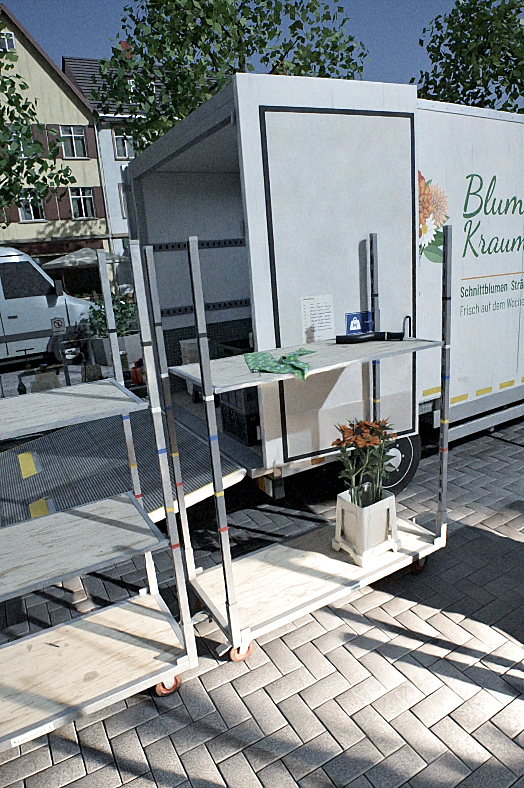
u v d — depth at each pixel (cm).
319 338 285.2
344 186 270.4
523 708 191.2
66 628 229.0
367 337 259.5
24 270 931.7
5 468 385.3
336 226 273.9
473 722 187.8
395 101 271.0
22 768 181.7
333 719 195.1
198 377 210.6
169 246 457.7
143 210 439.3
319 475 419.0
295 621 252.3
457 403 377.7
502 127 346.0
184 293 475.1
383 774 171.2
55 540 196.9
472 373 379.9
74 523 209.5
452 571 280.6
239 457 315.0
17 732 175.1
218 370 221.1
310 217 267.1
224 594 246.3
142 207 438.4
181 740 190.7
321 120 257.4
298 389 287.4
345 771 173.6
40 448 409.6
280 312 272.7
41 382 637.9
